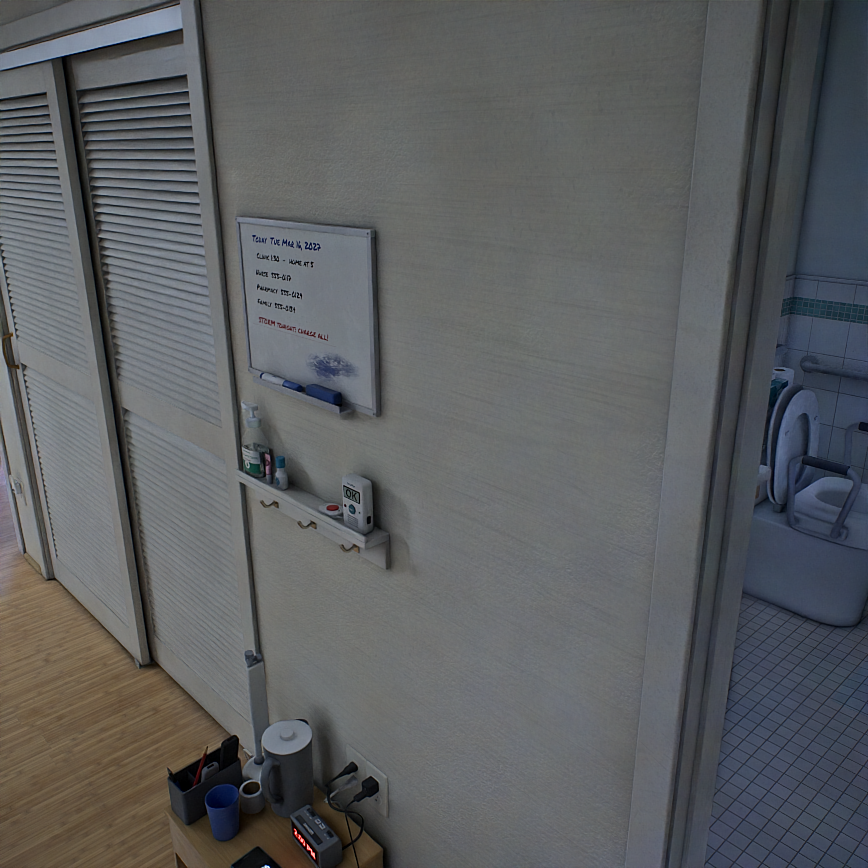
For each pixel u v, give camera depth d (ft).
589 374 3.556
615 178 3.232
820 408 11.375
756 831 7.087
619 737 3.938
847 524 9.383
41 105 7.811
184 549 8.019
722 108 2.803
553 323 3.638
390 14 3.934
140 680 9.161
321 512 5.199
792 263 11.092
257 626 6.683
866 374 10.628
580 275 3.468
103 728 8.403
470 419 4.190
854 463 11.207
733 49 2.729
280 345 5.335
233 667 7.843
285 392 5.221
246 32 4.845
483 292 3.911
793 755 7.970
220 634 7.851
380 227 4.359
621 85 3.118
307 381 5.196
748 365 3.132
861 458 11.121
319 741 6.338
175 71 5.961
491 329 3.930
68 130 7.446
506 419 3.998
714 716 3.735
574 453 3.726
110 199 7.413
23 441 10.625
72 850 6.938
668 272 3.157
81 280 7.921
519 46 3.423
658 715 3.659
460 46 3.659
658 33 2.960
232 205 5.424
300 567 5.905
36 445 10.490
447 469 4.420
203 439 7.079
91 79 7.043
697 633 3.459
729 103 2.781
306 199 4.794
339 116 4.394
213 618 7.933
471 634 4.605
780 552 10.191
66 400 9.200
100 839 7.048
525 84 3.446
